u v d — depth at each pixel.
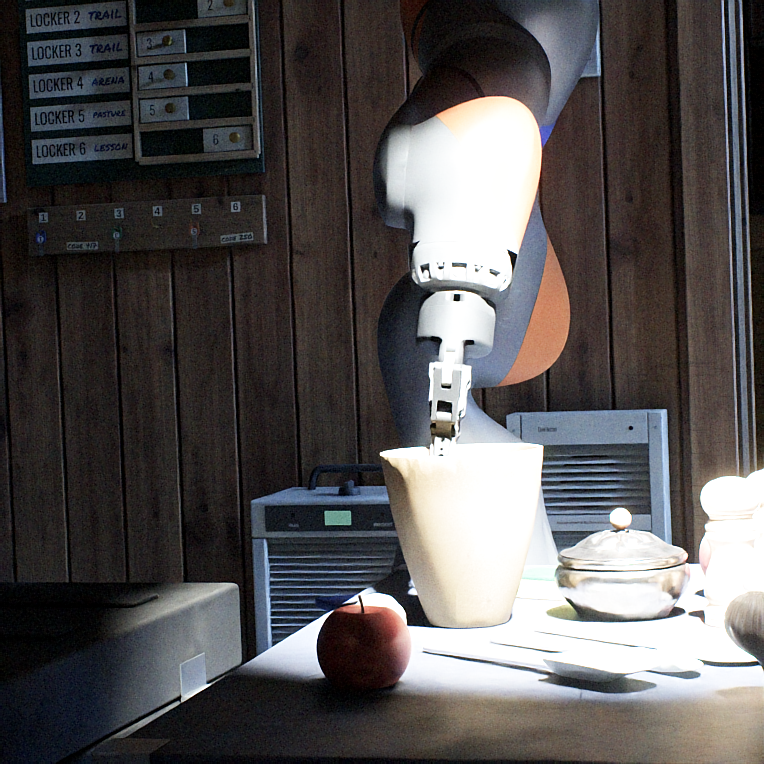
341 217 3.866
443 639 1.681
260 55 3.896
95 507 4.039
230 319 3.939
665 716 1.334
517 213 1.856
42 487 4.069
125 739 1.322
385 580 2.065
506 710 1.375
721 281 3.651
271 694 1.467
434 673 1.526
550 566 2.124
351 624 1.452
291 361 3.908
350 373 3.876
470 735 1.299
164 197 3.965
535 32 2.165
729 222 3.644
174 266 3.967
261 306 3.920
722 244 3.648
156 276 3.978
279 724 1.358
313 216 3.882
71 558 4.059
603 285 3.730
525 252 2.329
